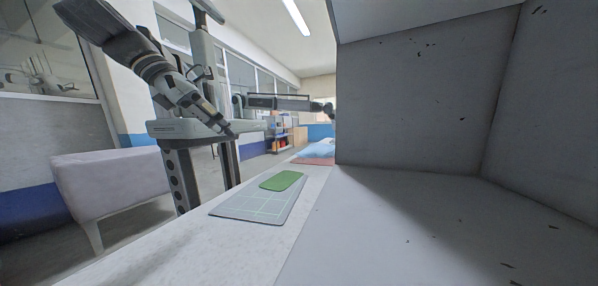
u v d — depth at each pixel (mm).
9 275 868
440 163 388
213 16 749
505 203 245
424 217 215
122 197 1057
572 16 215
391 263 147
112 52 213
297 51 3868
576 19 211
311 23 2796
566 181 213
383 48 381
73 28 193
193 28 2237
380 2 273
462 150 365
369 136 440
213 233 227
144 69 230
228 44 2726
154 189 1217
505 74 309
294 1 2281
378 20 322
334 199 273
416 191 295
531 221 201
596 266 139
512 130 290
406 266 144
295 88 6111
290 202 306
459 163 373
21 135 1138
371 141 441
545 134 239
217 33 2506
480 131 345
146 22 1590
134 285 155
